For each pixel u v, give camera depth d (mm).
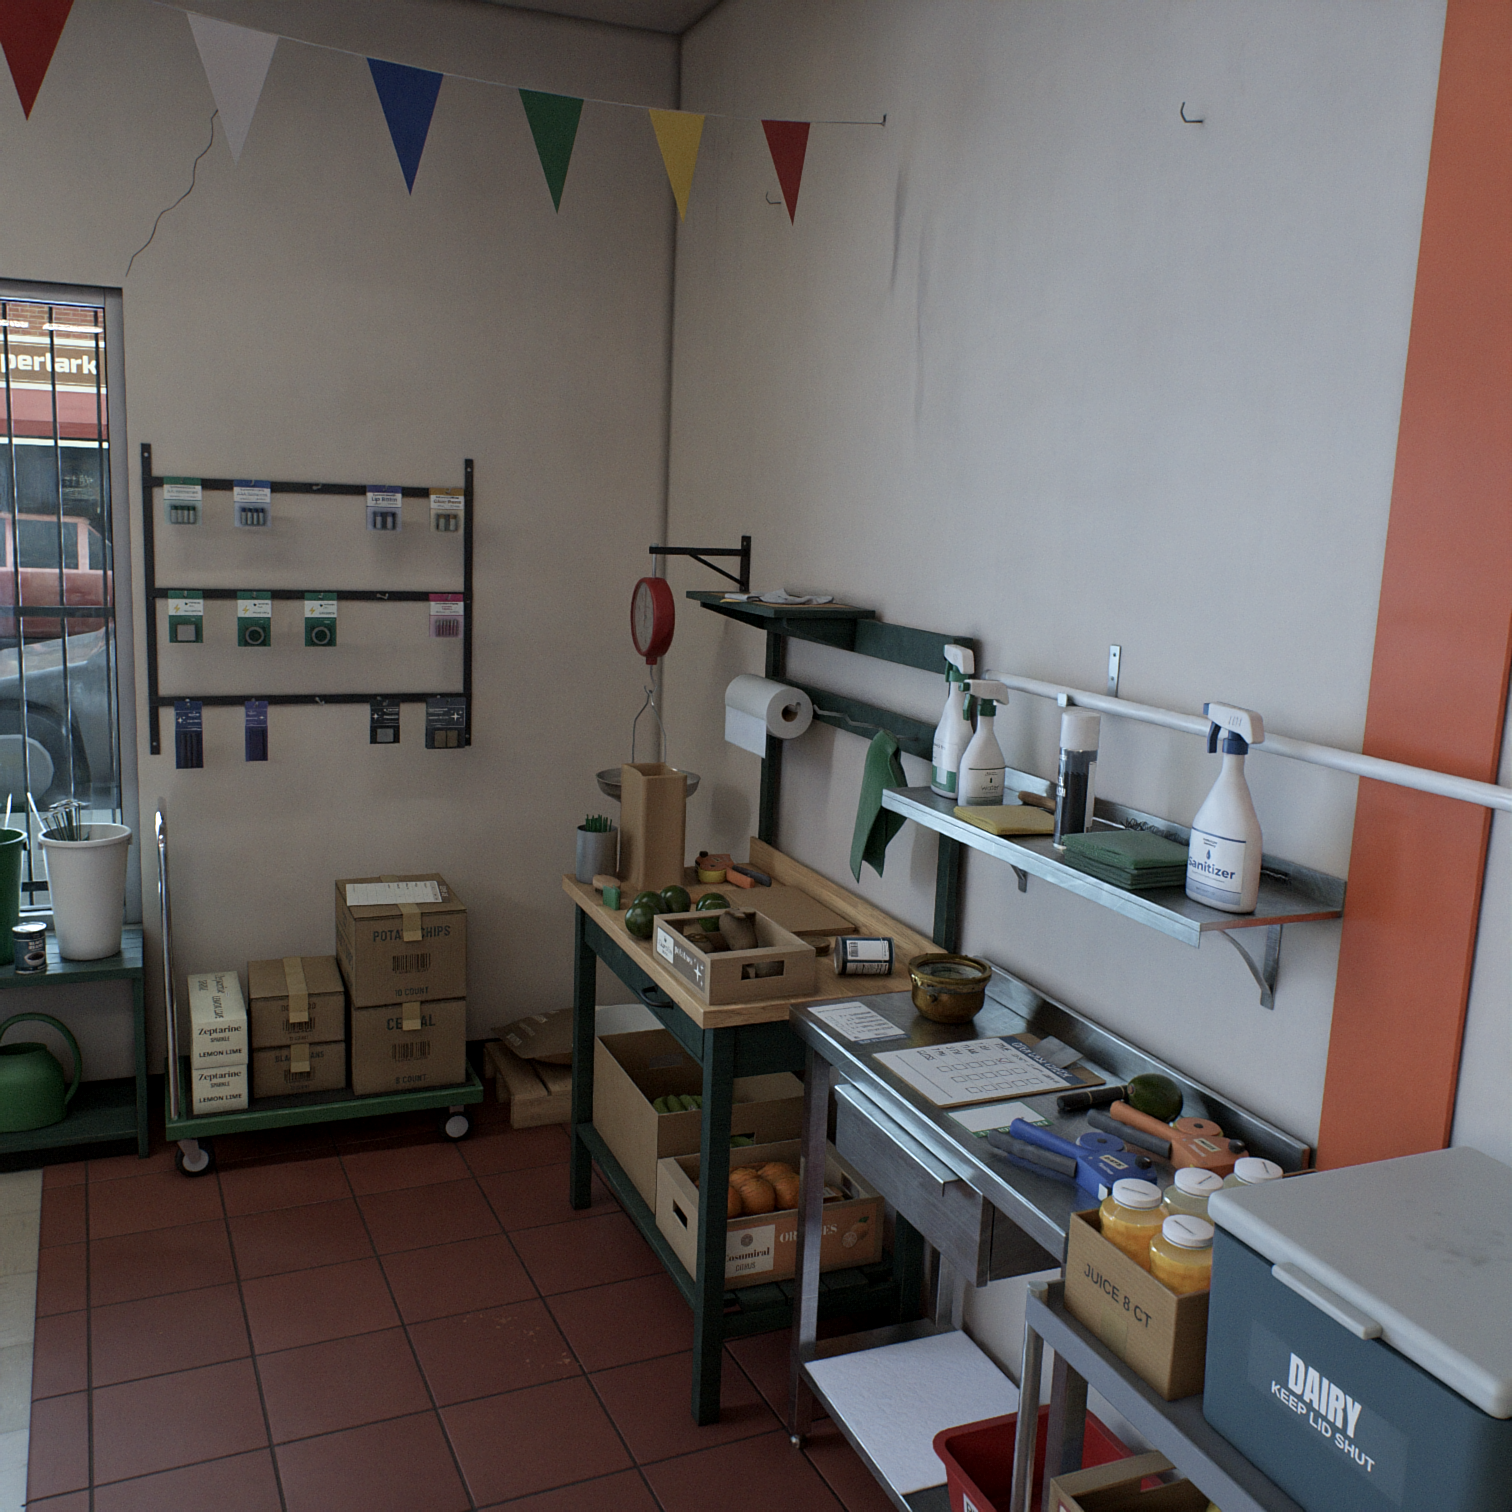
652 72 4184
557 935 4530
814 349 3412
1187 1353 1575
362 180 3934
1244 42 2055
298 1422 2778
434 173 4002
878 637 3014
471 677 4281
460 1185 3752
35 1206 3575
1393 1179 1559
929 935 2975
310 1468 2650
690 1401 2893
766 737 3643
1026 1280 2671
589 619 4394
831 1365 2685
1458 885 1744
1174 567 2228
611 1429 2796
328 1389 2883
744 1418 2846
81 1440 2701
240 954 4165
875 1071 2337
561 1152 3963
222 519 3945
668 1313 3201
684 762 4341
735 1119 3200
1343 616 1913
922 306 2931
